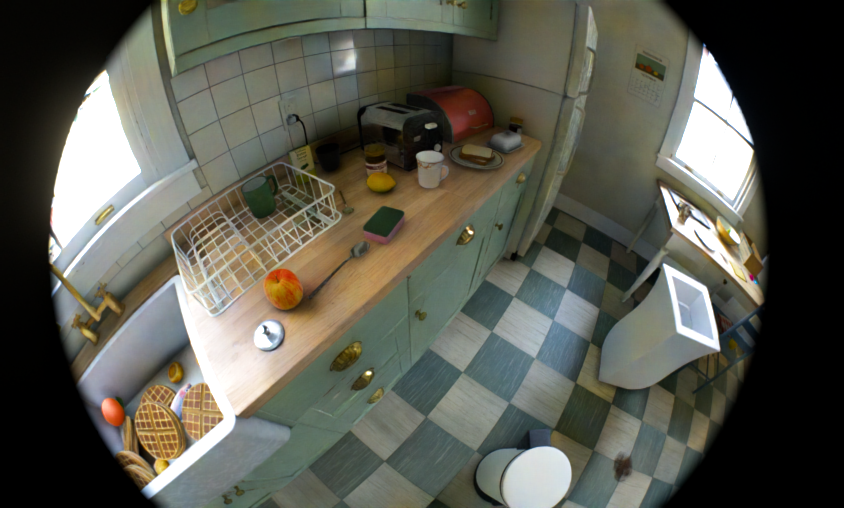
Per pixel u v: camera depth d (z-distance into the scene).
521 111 1.052
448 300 1.055
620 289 1.485
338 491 0.765
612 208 1.758
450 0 0.520
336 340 0.446
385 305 0.578
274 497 0.685
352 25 0.412
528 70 0.887
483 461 0.833
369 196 0.706
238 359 0.371
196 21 0.178
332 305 0.461
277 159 0.770
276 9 0.273
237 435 0.300
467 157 0.827
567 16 0.581
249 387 0.337
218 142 0.568
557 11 0.591
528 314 1.418
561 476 0.491
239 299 0.464
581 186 1.883
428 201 0.683
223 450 0.279
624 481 0.584
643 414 0.832
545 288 1.544
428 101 0.906
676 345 0.572
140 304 0.433
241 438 0.312
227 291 0.450
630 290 1.319
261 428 0.369
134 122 0.313
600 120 1.424
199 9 0.165
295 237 0.595
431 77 1.132
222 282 0.467
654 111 1.032
